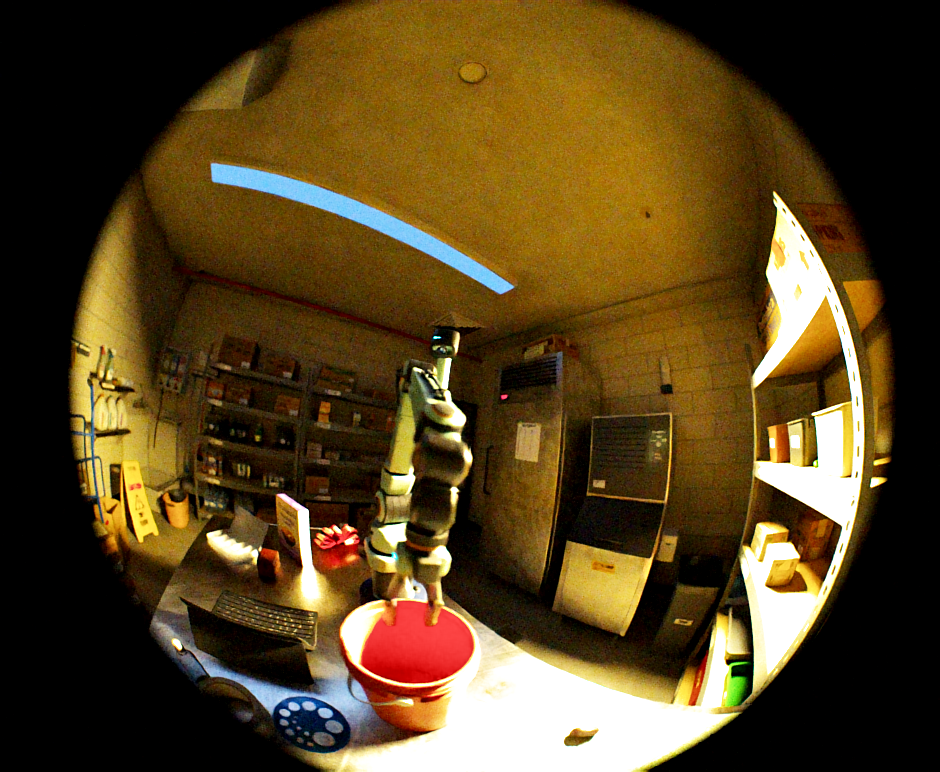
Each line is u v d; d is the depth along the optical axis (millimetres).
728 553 850
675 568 1155
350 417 2710
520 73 325
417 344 3407
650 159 565
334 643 215
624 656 606
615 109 387
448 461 208
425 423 250
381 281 1880
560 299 1962
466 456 221
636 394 1872
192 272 992
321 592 360
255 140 336
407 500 461
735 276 943
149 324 629
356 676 100
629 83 232
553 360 1709
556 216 1104
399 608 242
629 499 1201
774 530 295
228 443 1366
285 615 223
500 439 1947
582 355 2389
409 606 250
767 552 249
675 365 1621
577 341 2465
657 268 1289
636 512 1086
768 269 281
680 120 284
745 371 1105
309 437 2328
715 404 1295
